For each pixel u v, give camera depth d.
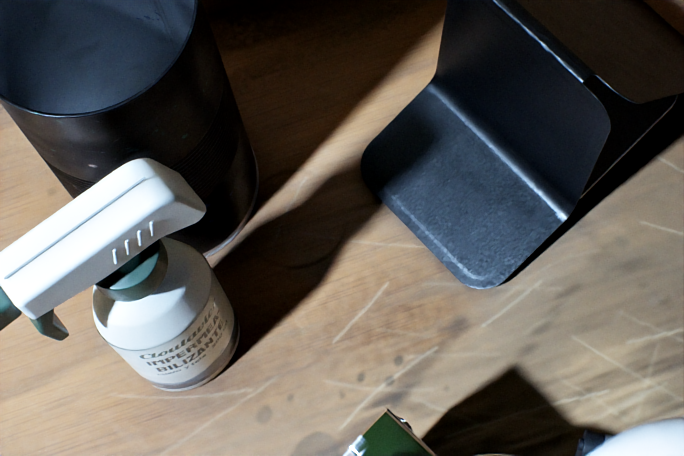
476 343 0.643
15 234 0.682
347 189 0.677
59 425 0.644
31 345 0.660
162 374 0.600
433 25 0.707
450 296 0.653
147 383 0.648
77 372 0.653
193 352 0.586
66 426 0.644
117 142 0.511
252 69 0.706
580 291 0.649
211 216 0.627
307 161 0.684
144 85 0.672
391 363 0.643
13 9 0.543
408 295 0.655
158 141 0.525
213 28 0.716
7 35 0.547
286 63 0.706
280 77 0.703
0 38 0.540
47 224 0.459
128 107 0.487
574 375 0.634
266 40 0.711
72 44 0.603
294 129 0.691
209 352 0.604
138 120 0.500
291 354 0.648
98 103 0.662
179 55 0.486
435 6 0.711
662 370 0.632
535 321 0.645
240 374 0.647
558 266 0.655
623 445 0.259
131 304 0.525
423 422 0.632
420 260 0.661
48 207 0.686
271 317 0.656
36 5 0.558
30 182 0.692
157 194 0.464
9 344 0.661
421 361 0.642
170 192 0.467
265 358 0.649
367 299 0.656
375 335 0.649
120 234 0.459
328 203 0.675
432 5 0.712
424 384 0.638
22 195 0.689
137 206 0.461
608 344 0.638
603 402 0.629
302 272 0.663
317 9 0.716
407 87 0.695
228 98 0.579
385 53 0.703
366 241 0.667
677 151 0.672
